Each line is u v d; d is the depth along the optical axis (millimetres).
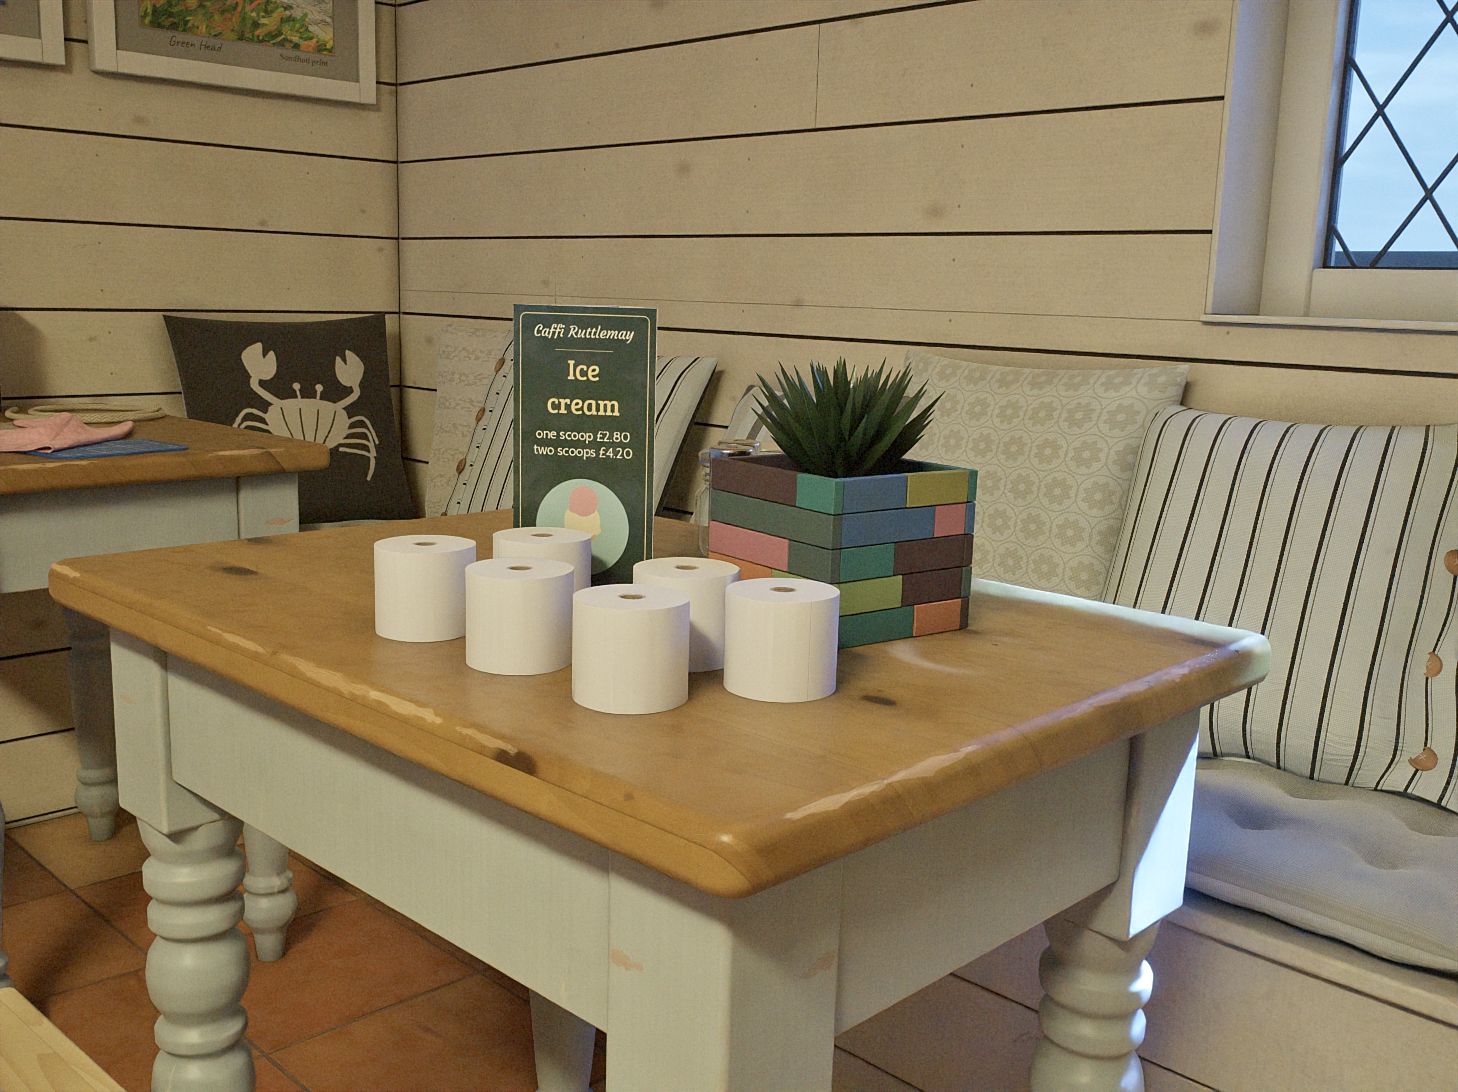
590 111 2404
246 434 2005
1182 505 1515
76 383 2467
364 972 2020
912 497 909
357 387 2673
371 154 2800
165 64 2461
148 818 1101
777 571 919
